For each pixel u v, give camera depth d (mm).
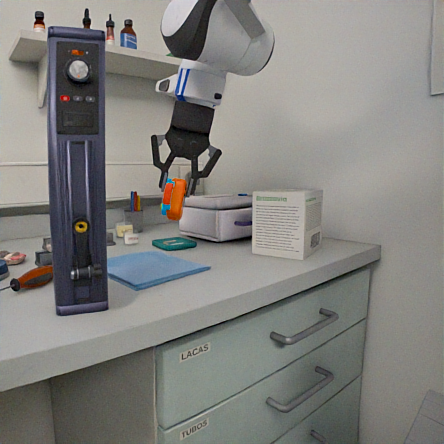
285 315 506
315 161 790
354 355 660
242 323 451
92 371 581
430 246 588
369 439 696
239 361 453
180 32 434
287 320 510
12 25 809
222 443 446
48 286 464
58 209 345
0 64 801
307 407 568
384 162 652
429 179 584
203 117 579
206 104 581
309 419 576
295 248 580
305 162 814
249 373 467
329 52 734
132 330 336
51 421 894
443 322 575
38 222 864
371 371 688
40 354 284
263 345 481
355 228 713
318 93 768
